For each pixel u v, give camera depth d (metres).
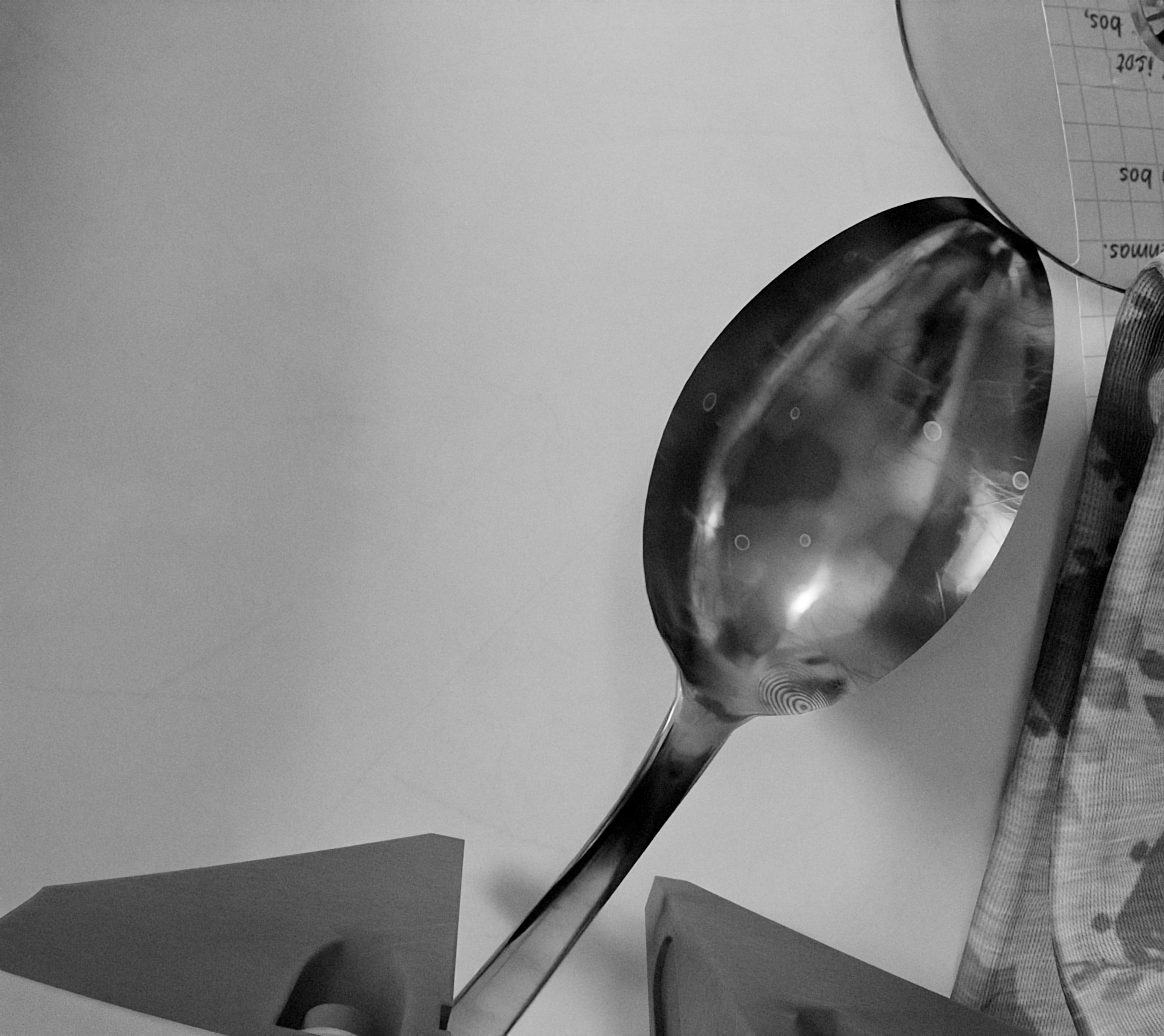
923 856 0.127
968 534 0.111
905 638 0.111
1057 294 0.120
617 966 0.125
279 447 0.114
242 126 0.110
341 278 0.113
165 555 0.115
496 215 0.113
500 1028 0.112
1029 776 0.123
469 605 0.118
